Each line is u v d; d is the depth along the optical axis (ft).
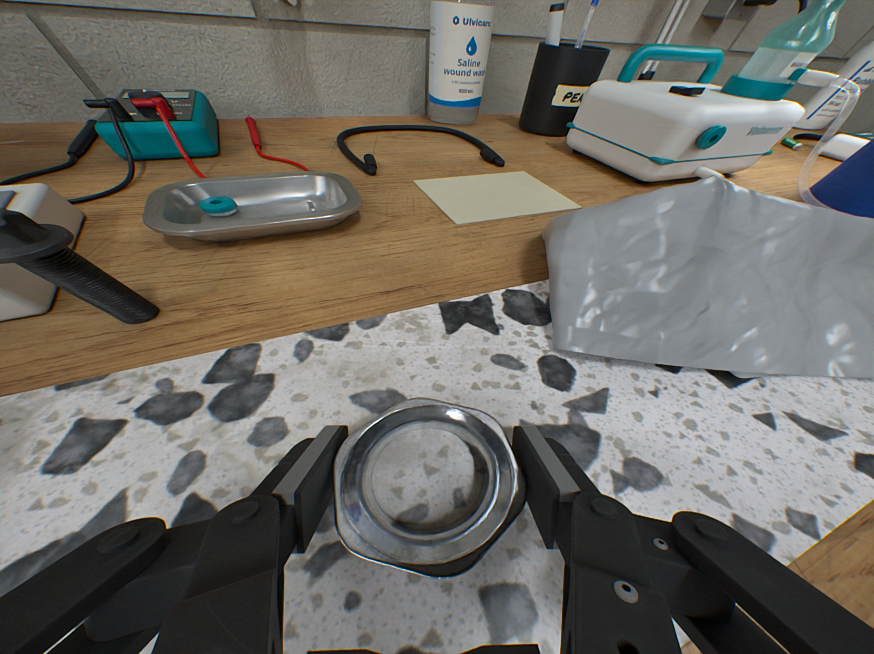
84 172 0.836
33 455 0.344
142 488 0.329
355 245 0.683
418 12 1.233
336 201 0.782
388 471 0.358
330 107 1.413
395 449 0.376
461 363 0.473
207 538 0.183
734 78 0.957
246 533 0.187
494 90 1.599
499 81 1.569
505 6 1.311
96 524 0.305
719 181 0.468
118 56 1.065
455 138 1.273
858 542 0.345
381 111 1.502
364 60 1.307
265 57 1.194
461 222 0.778
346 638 0.263
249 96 1.280
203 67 1.159
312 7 1.121
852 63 1.608
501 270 0.655
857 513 0.366
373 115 1.505
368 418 0.401
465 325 0.529
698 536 0.193
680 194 0.450
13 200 0.555
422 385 0.441
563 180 1.033
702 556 0.180
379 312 0.543
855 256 0.540
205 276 0.578
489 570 0.301
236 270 0.596
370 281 0.600
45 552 0.288
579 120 1.122
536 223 0.811
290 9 1.107
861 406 0.468
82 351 0.447
